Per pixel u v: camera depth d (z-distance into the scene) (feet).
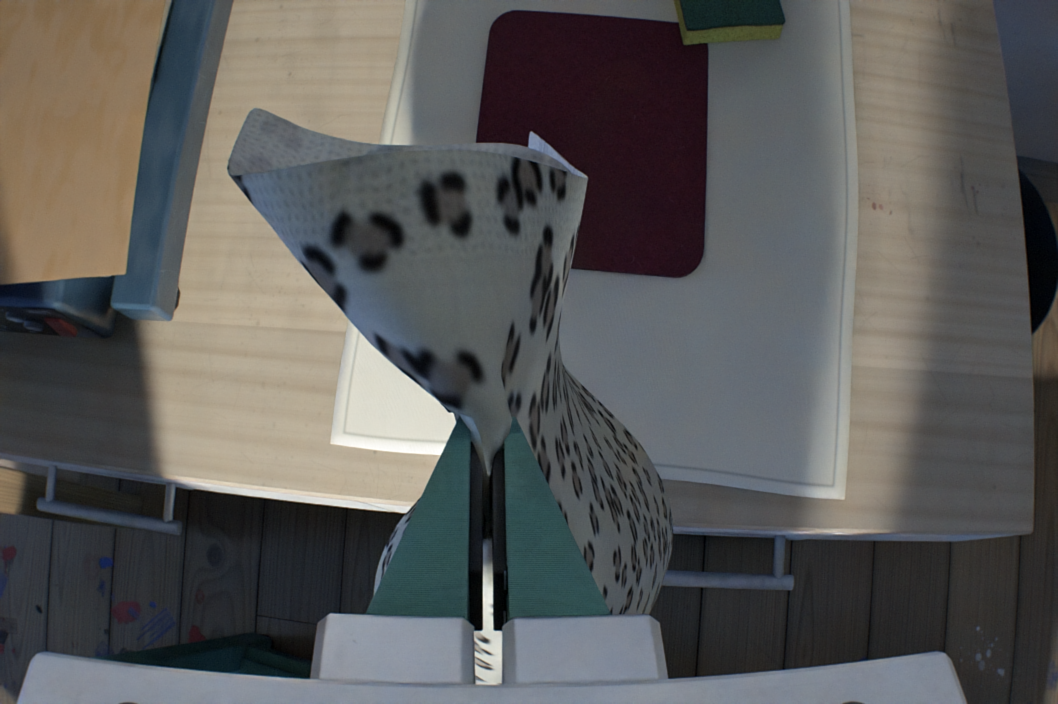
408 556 0.402
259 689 0.282
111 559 4.563
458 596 0.381
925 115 2.116
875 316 2.023
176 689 0.278
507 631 0.353
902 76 2.140
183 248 2.088
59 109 1.781
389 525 4.534
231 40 2.255
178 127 2.031
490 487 0.488
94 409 2.076
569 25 2.189
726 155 2.113
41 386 2.096
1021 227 2.047
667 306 2.050
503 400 0.485
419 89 2.185
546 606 0.378
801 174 2.095
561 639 0.347
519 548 0.409
